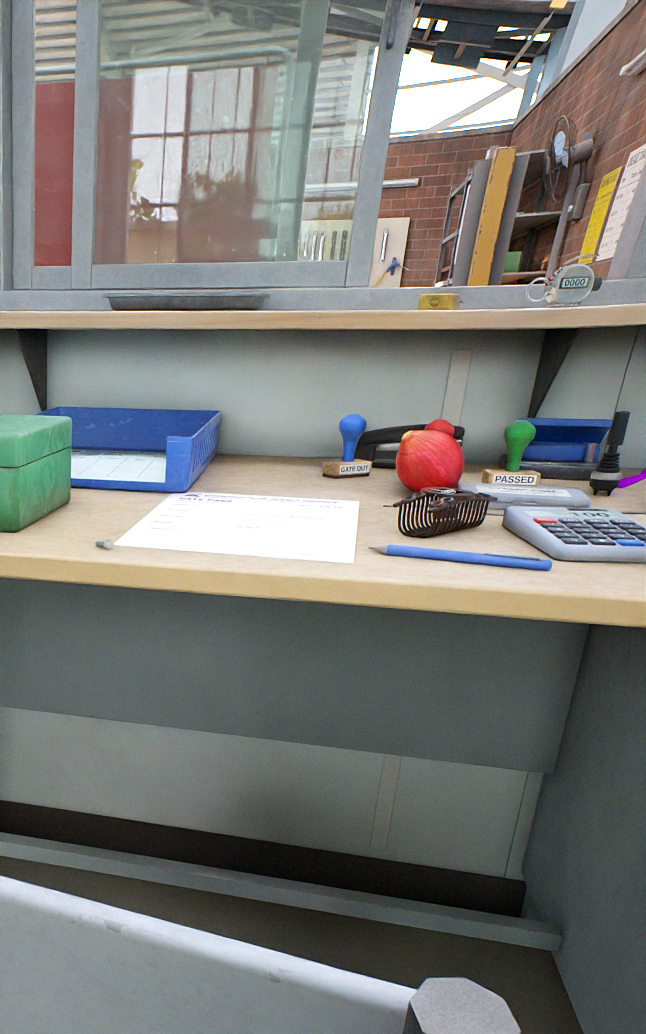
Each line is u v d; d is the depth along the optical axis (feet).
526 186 23.047
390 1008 0.761
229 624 4.722
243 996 0.823
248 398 4.466
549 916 4.358
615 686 3.841
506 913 5.012
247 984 0.814
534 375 4.098
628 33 18.163
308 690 4.728
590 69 19.987
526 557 2.447
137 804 5.442
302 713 4.781
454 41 35.952
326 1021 0.796
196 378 4.502
